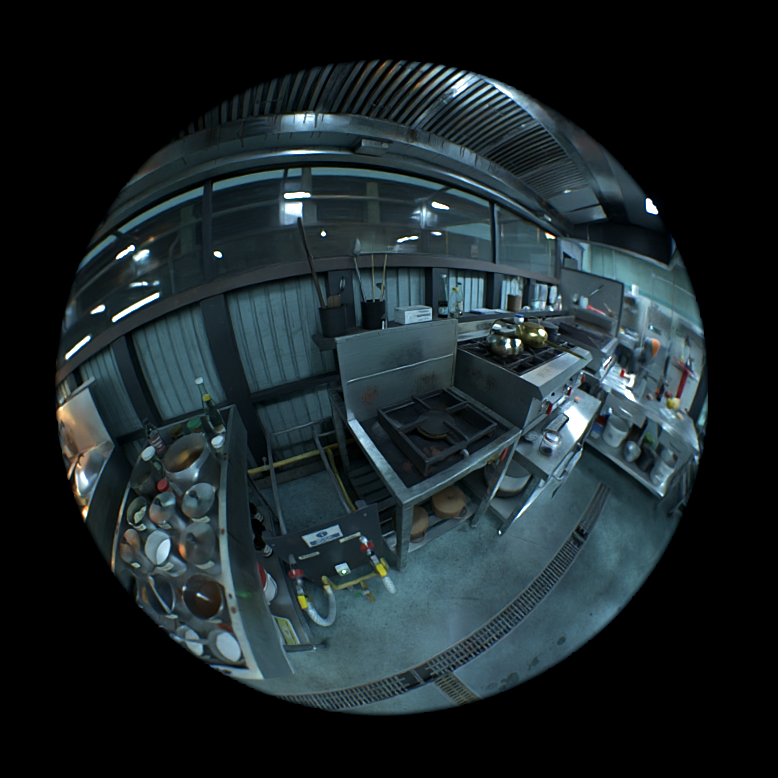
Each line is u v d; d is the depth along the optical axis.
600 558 0.620
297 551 0.581
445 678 0.327
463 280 1.630
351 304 1.229
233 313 1.013
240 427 0.884
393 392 0.952
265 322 1.124
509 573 0.817
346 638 0.589
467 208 4.764
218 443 0.664
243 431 0.917
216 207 2.459
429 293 1.468
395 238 3.447
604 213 0.983
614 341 1.528
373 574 0.862
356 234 3.141
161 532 0.321
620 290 1.428
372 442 0.791
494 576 0.828
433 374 1.016
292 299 1.144
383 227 3.265
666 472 0.577
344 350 0.772
